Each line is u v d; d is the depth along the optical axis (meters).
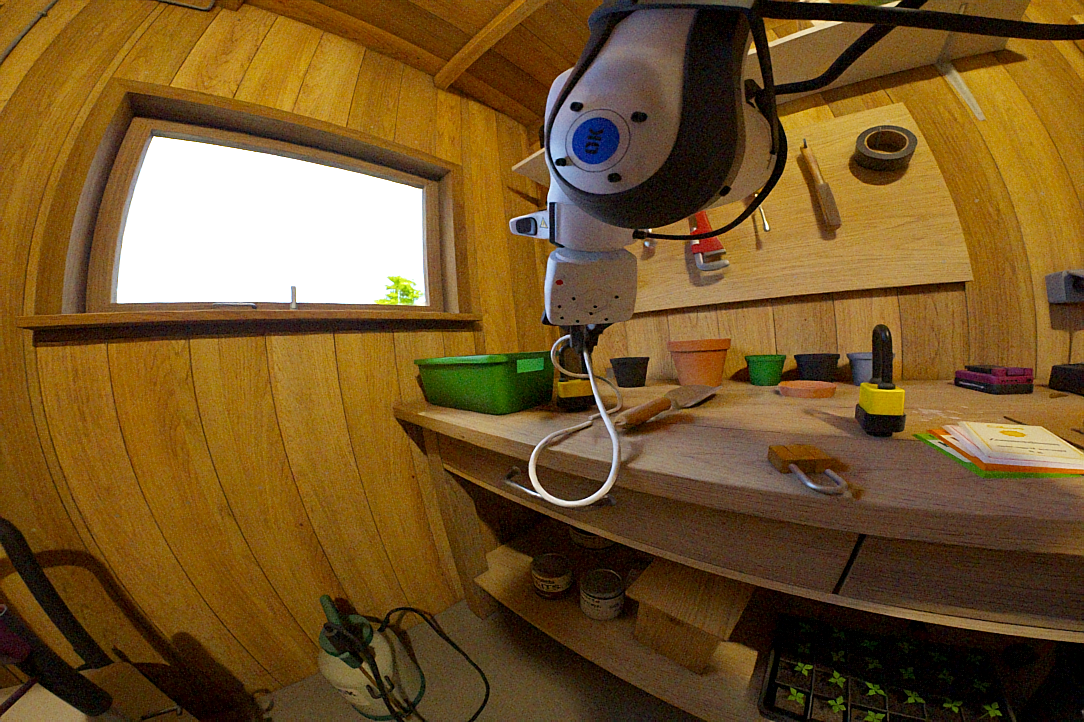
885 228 0.371
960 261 0.285
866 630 0.239
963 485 0.094
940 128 0.237
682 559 0.253
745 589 0.317
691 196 0.102
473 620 0.637
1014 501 0.063
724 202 0.143
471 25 0.484
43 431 0.199
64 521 0.192
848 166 0.383
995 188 0.209
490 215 0.878
